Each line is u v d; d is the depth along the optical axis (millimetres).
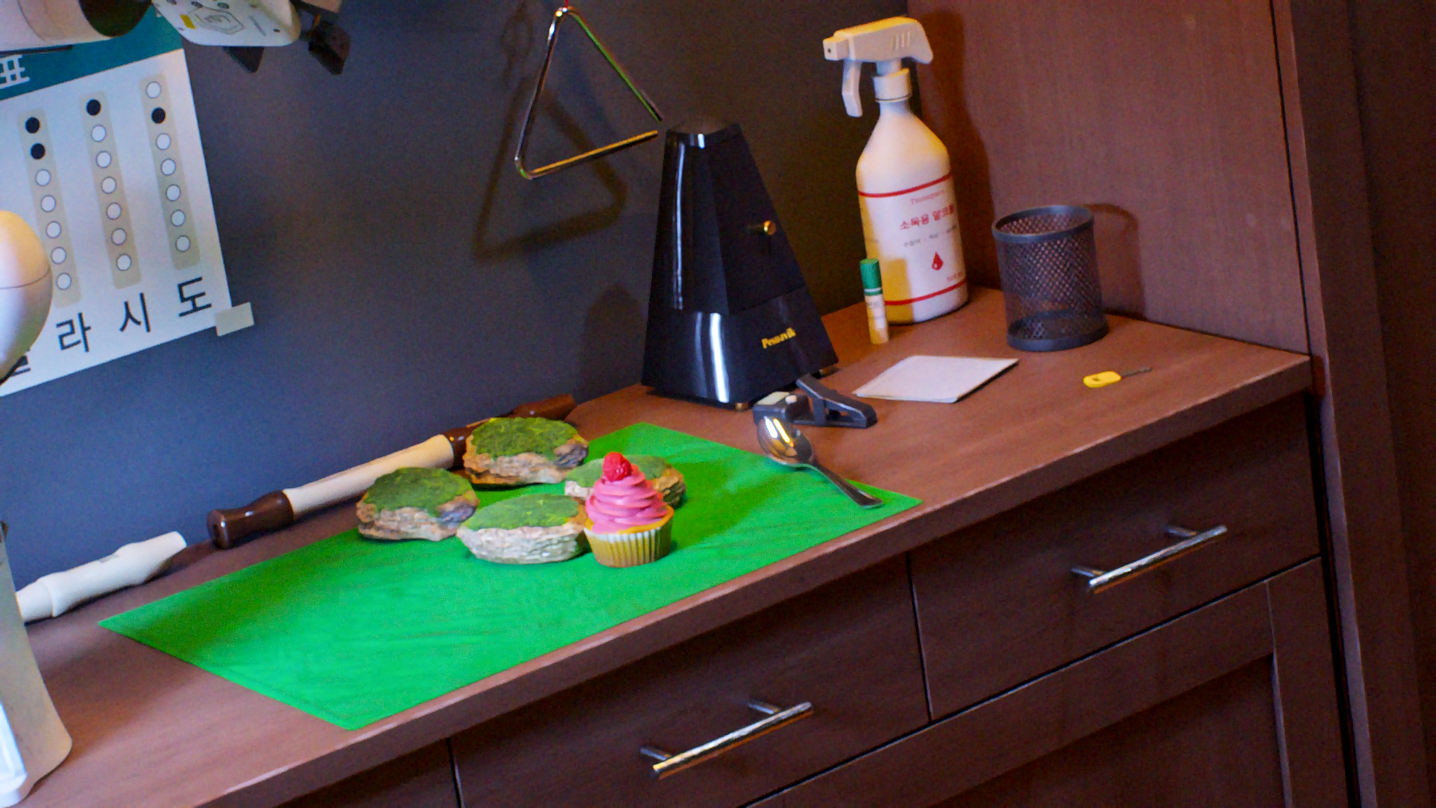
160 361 3179
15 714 2759
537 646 2876
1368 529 3300
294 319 3245
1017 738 3131
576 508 3042
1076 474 3110
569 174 3378
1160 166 3336
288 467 3262
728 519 3070
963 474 3091
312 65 3220
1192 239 3330
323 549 3141
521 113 3342
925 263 3461
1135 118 3344
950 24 3501
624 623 2896
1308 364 3237
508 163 3342
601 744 2899
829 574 2983
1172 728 3237
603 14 3375
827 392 3250
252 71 3100
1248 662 3265
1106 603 3165
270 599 3050
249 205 3205
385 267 3287
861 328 3484
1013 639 3114
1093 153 3399
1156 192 3349
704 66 3443
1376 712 3337
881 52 3420
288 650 2942
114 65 3116
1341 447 3268
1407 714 3359
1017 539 3101
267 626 2996
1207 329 3348
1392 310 3291
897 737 3069
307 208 3237
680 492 3115
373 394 3298
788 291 3348
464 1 3294
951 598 3071
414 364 3317
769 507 3082
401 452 3258
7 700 2753
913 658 3058
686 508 3108
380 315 3291
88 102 3108
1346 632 3321
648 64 3409
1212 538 3159
